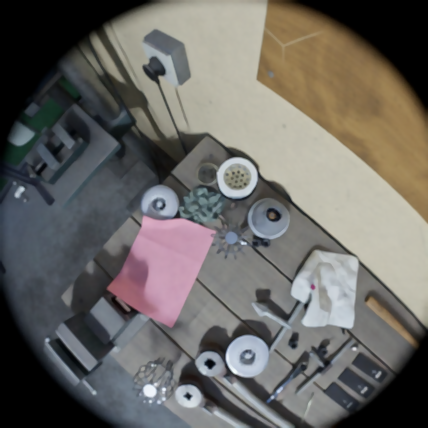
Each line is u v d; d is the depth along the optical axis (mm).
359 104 206
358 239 488
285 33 196
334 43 168
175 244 584
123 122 675
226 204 597
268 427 502
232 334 546
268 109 357
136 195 1525
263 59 249
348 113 226
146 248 585
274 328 544
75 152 589
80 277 578
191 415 514
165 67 390
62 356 412
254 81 321
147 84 664
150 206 565
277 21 188
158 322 556
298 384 520
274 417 481
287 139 389
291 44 203
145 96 789
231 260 574
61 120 635
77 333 421
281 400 514
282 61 232
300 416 504
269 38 215
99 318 458
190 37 328
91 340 433
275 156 473
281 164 482
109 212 1513
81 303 567
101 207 1520
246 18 227
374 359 519
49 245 1491
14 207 1550
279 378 524
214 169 613
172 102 647
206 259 576
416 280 412
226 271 570
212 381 528
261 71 269
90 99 539
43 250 1487
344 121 240
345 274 550
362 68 170
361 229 443
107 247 590
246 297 558
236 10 223
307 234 578
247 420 508
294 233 579
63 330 413
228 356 508
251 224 573
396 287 520
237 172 596
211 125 586
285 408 510
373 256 494
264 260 571
